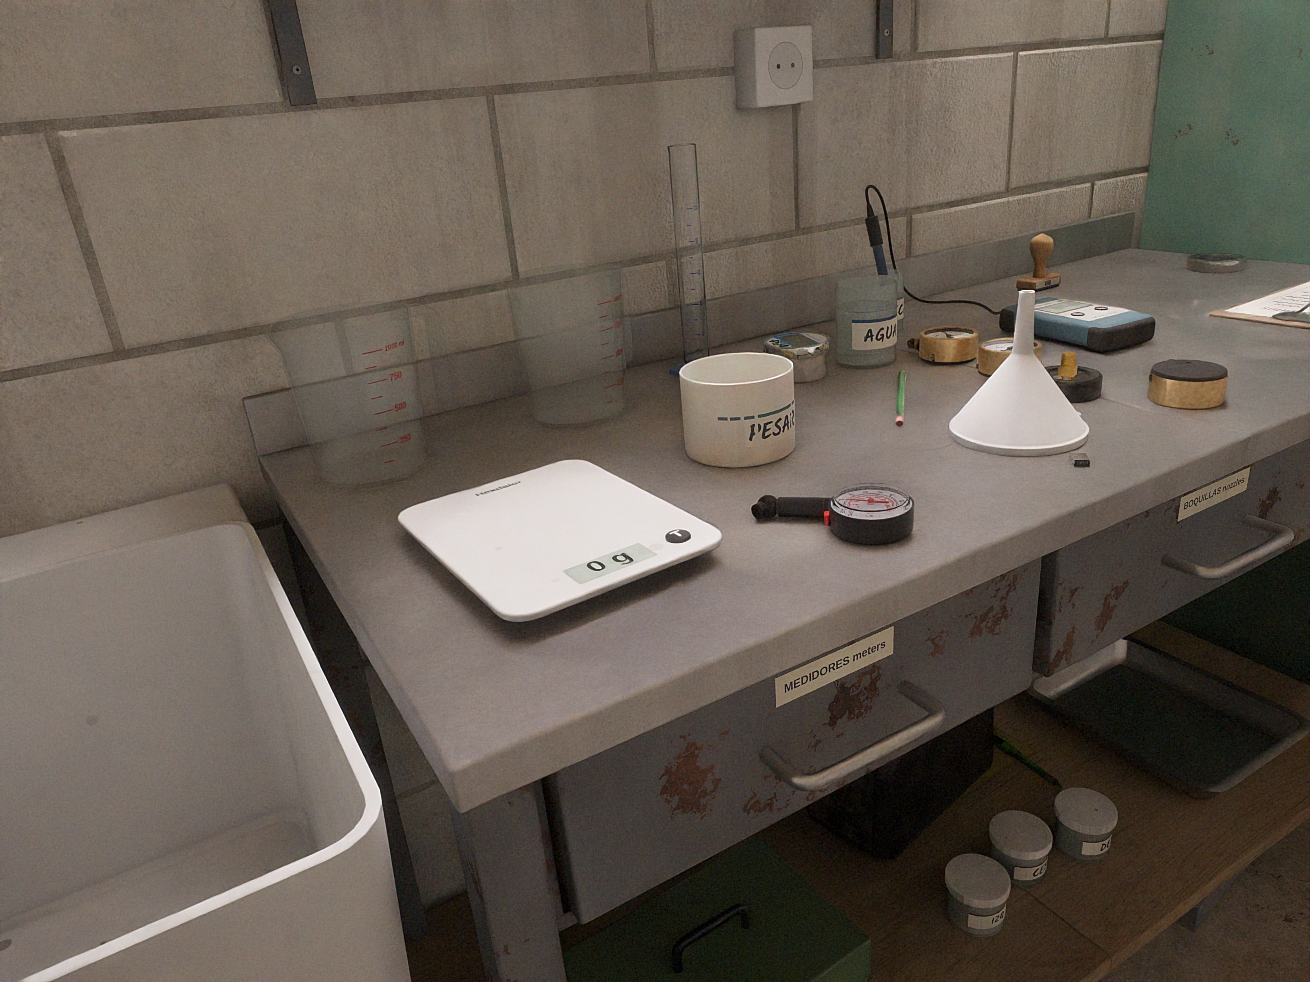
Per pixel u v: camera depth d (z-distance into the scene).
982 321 1.189
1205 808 1.265
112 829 0.852
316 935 0.453
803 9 1.121
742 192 1.154
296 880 0.436
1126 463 0.738
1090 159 1.465
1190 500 0.775
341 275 0.940
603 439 0.895
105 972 0.402
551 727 0.488
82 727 0.818
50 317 0.826
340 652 1.004
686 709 0.532
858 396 0.950
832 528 0.663
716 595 0.599
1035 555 0.664
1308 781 1.295
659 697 0.519
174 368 0.888
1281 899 1.386
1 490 0.846
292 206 0.898
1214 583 0.842
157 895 0.844
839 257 1.265
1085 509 0.679
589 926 1.171
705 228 1.142
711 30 1.067
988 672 0.699
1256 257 1.427
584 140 1.030
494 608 0.574
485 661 0.550
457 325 1.019
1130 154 1.511
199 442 0.919
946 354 1.019
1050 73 1.363
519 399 1.043
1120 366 0.969
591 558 0.623
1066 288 1.320
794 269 1.232
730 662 0.539
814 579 0.608
